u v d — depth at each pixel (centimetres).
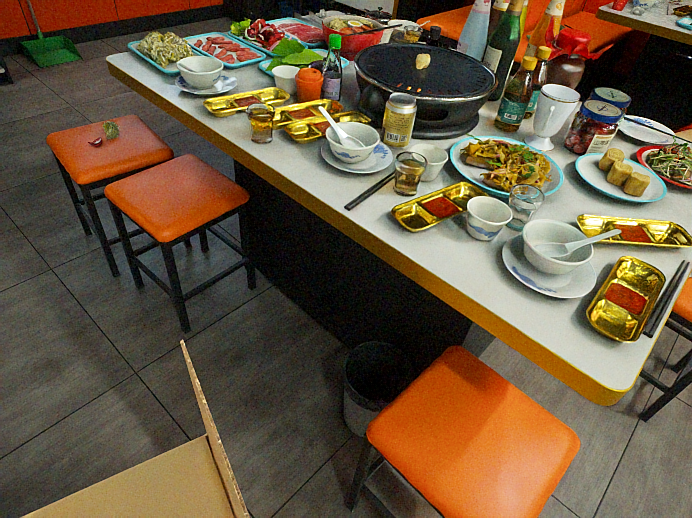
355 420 123.1
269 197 137.3
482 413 88.3
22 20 289.8
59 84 271.3
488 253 77.3
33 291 156.5
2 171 204.3
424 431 85.0
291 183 88.1
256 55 130.5
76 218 185.8
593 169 100.2
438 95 97.0
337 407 135.1
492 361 152.4
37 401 128.2
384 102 101.4
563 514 118.7
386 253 78.0
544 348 63.7
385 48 117.0
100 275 164.5
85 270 165.6
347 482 119.8
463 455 82.1
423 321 113.6
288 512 113.3
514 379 147.9
